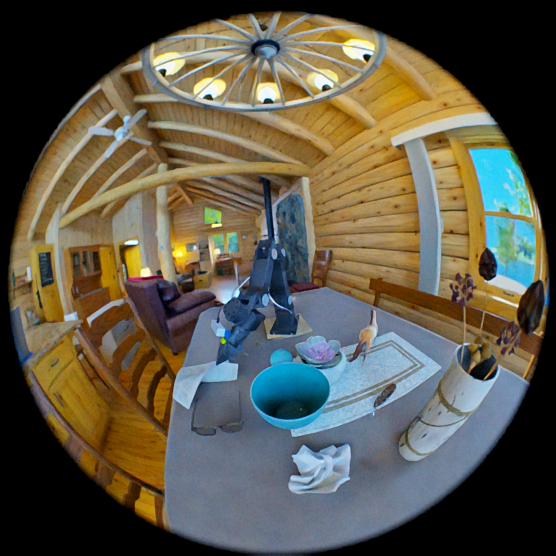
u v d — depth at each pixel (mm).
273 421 253
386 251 1470
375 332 509
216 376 489
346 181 1767
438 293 941
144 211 3806
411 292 940
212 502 93
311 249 2902
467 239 611
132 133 1344
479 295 539
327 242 2494
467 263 648
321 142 1684
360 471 156
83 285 2017
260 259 674
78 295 1760
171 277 3438
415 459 115
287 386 414
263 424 331
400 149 871
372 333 486
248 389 463
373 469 149
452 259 781
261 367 570
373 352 550
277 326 832
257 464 214
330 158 1879
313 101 596
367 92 678
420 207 873
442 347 433
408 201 1054
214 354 657
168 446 211
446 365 341
